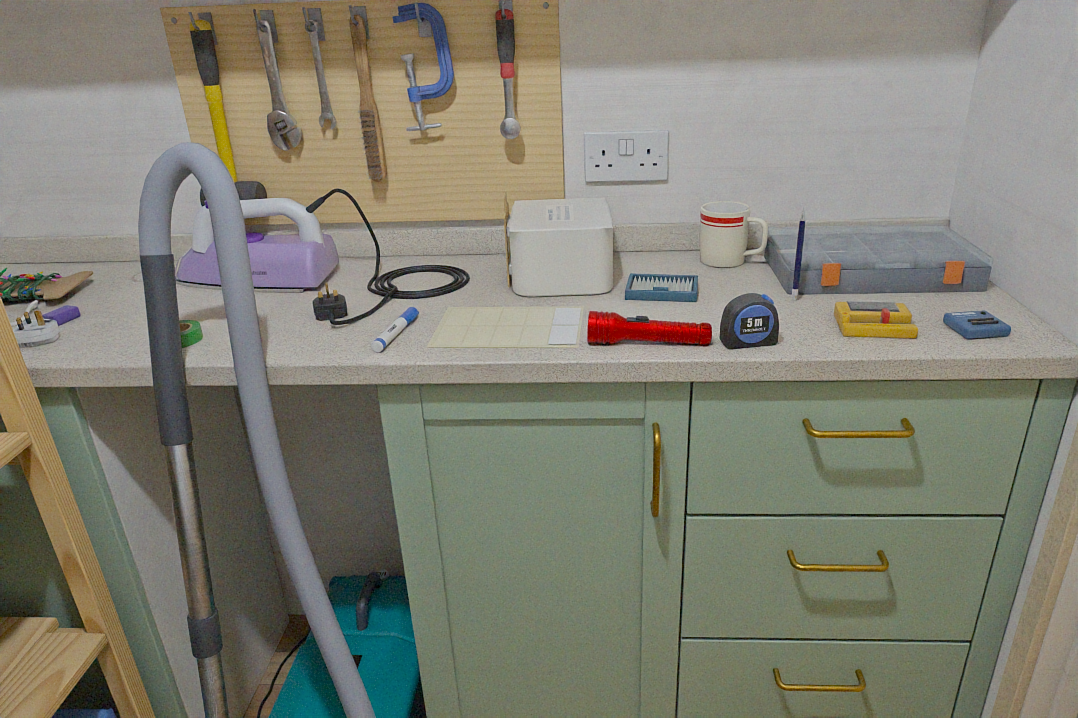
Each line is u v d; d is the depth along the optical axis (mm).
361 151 1364
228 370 1042
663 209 1393
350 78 1311
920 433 1046
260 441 1031
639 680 1281
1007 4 1166
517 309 1176
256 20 1233
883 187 1355
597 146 1342
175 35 1296
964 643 1203
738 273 1288
